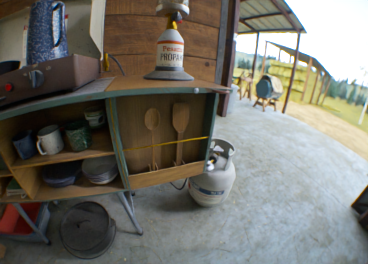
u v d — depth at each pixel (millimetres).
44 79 197
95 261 498
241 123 2395
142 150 493
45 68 188
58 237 540
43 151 349
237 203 941
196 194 827
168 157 556
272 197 970
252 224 775
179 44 408
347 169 1215
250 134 2016
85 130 369
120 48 594
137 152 489
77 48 430
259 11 2415
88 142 390
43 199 350
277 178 1170
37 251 402
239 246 648
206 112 505
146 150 500
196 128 539
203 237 714
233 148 775
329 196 875
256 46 3787
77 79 236
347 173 1137
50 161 315
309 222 700
